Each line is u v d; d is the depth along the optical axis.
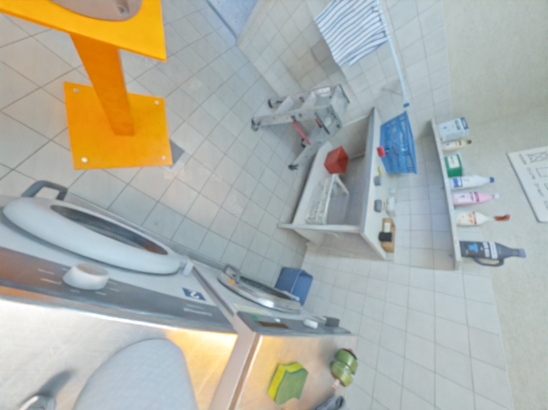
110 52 0.391
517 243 0.771
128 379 0.132
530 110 1.017
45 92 0.635
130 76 0.885
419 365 0.783
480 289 0.782
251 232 1.418
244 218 1.386
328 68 1.398
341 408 0.420
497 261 0.793
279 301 0.596
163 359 0.165
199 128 1.182
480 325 0.713
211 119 1.254
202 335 0.234
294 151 1.923
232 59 1.437
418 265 1.062
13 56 0.568
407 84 1.253
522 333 0.613
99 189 0.760
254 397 0.278
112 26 0.289
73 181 0.691
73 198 0.620
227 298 0.479
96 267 0.211
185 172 1.091
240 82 1.481
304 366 0.384
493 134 1.125
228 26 1.428
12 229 0.231
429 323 0.855
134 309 0.199
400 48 1.076
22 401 0.113
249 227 1.410
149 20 0.338
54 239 0.239
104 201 0.771
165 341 0.196
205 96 1.230
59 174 0.657
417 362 0.794
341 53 1.000
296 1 1.062
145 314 0.206
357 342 1.048
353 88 1.468
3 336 0.112
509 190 0.904
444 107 1.271
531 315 0.621
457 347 0.726
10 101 0.560
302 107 1.241
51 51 0.651
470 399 0.608
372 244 1.028
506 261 0.768
